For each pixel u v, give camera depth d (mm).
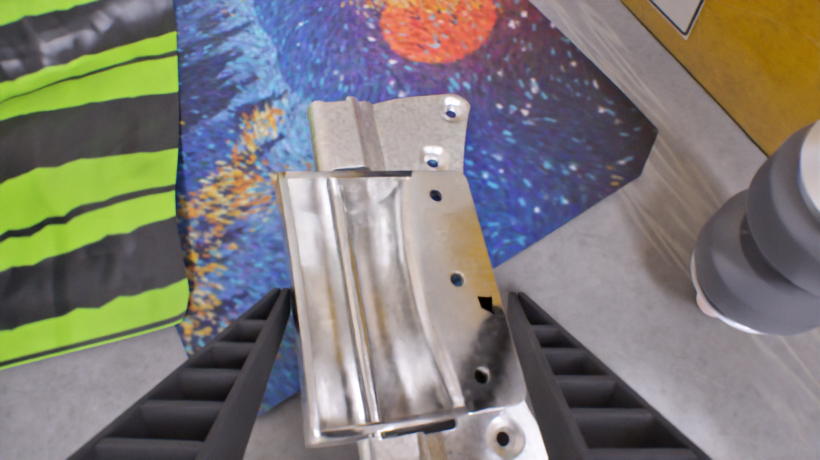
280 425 161
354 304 146
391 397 154
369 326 161
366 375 139
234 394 103
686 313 158
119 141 198
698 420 146
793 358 149
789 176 93
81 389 174
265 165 195
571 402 111
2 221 193
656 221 170
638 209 172
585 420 99
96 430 168
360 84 204
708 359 152
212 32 225
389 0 220
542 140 185
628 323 159
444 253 157
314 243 169
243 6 229
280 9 225
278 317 138
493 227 175
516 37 204
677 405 148
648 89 189
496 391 143
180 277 175
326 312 160
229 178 195
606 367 114
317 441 124
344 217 157
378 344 159
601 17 204
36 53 224
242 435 107
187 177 197
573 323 161
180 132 206
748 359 150
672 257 165
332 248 172
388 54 208
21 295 185
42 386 176
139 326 176
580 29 203
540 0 211
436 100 189
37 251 189
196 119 208
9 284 187
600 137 183
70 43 226
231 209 190
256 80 212
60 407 172
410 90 200
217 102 210
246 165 196
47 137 198
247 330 132
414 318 150
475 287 155
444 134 183
